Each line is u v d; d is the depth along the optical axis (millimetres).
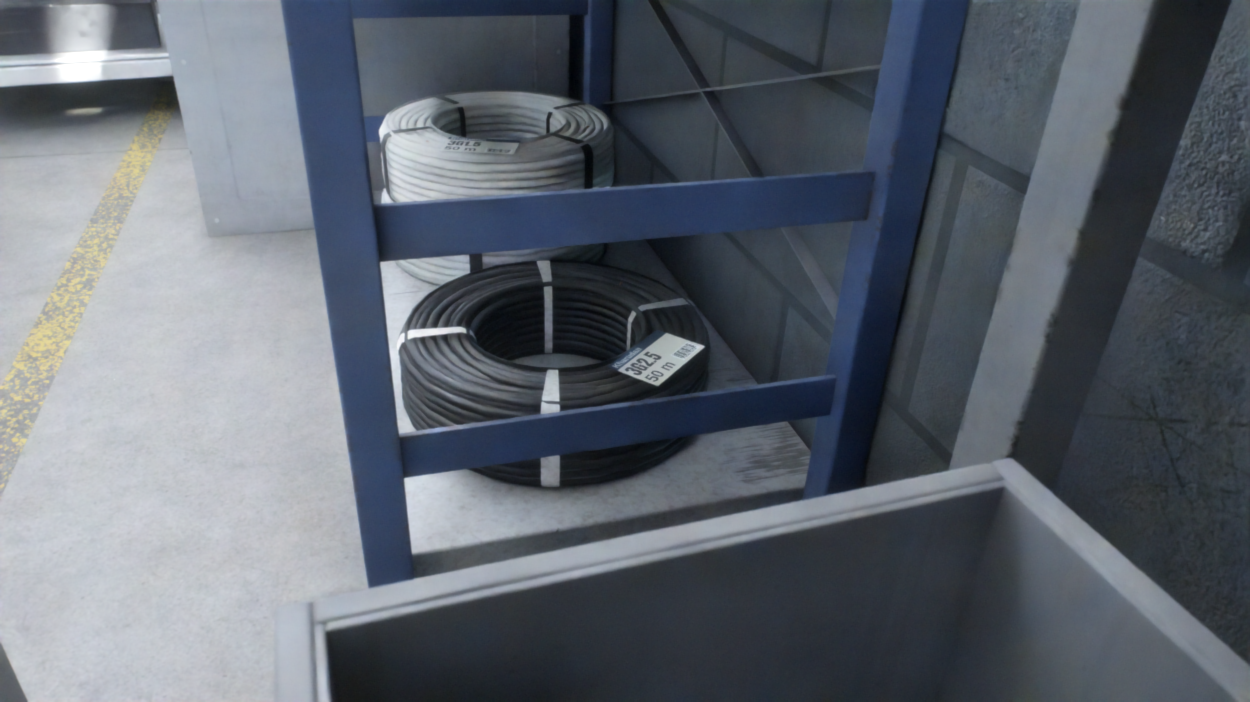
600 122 1248
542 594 311
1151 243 502
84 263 1455
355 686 305
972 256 648
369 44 1480
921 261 709
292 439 1070
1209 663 290
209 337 1268
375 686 308
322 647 283
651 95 1285
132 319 1304
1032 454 525
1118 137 424
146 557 894
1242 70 439
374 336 613
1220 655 292
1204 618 496
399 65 1510
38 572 871
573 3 1391
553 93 1607
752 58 955
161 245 1526
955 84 644
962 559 382
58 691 756
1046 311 476
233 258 1492
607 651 338
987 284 636
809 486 853
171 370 1191
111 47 2070
